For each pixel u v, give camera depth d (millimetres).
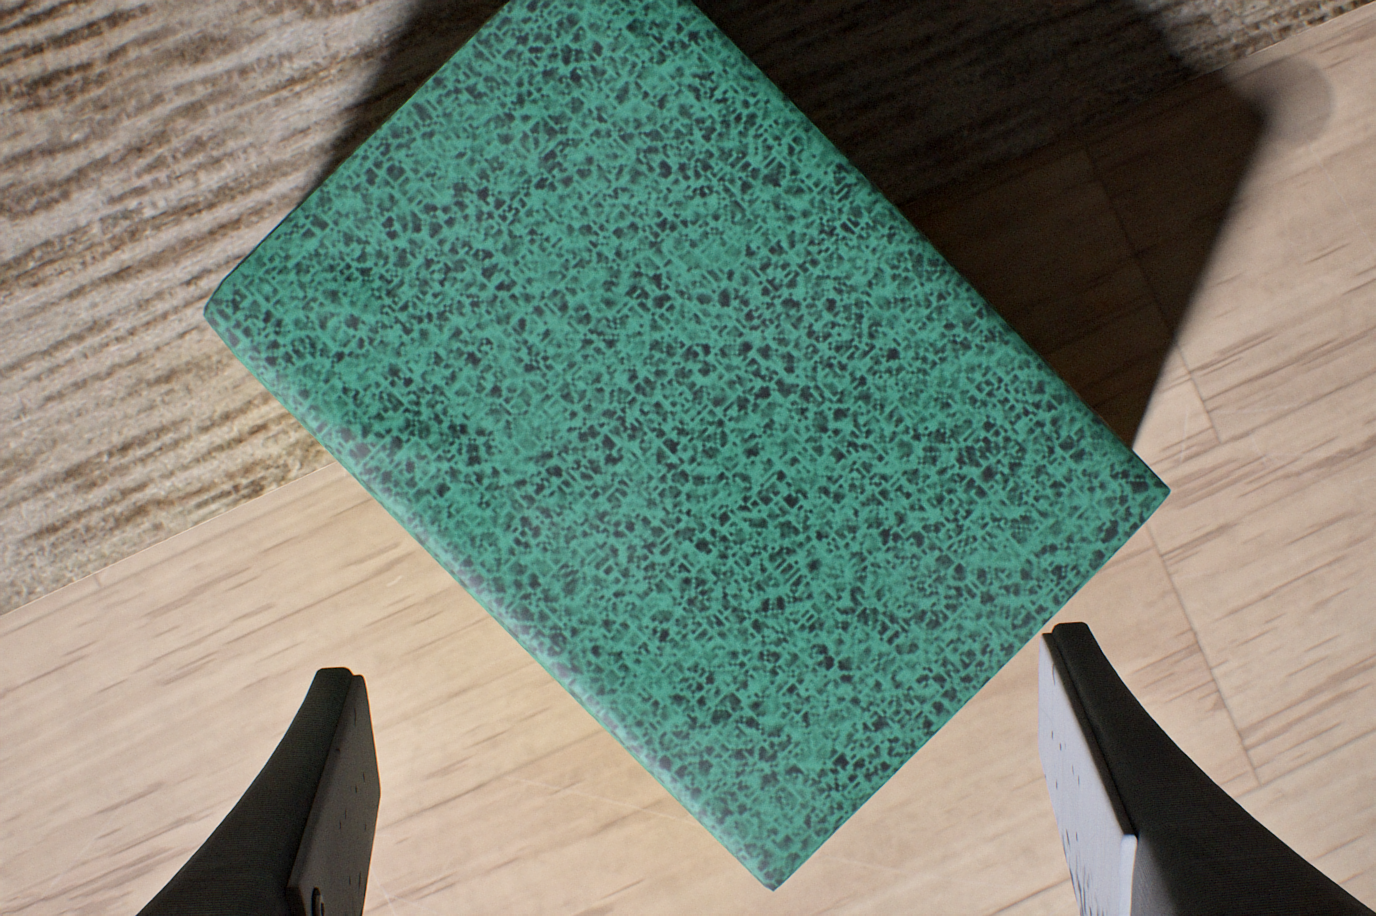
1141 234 310
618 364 274
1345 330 311
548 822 305
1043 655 209
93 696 304
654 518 274
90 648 304
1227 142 311
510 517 274
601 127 273
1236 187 311
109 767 304
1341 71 312
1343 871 308
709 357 274
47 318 303
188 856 304
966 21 308
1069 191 310
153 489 303
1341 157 312
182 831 304
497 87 273
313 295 272
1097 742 188
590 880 305
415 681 306
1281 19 309
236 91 305
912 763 307
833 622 276
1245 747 308
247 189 305
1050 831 307
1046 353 310
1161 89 309
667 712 275
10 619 304
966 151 307
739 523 275
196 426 303
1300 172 311
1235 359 310
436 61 306
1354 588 310
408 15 306
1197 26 309
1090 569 277
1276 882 160
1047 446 277
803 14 307
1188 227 311
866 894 306
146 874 304
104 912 303
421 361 273
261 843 177
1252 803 308
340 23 306
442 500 273
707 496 275
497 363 273
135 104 304
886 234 275
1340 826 308
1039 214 310
